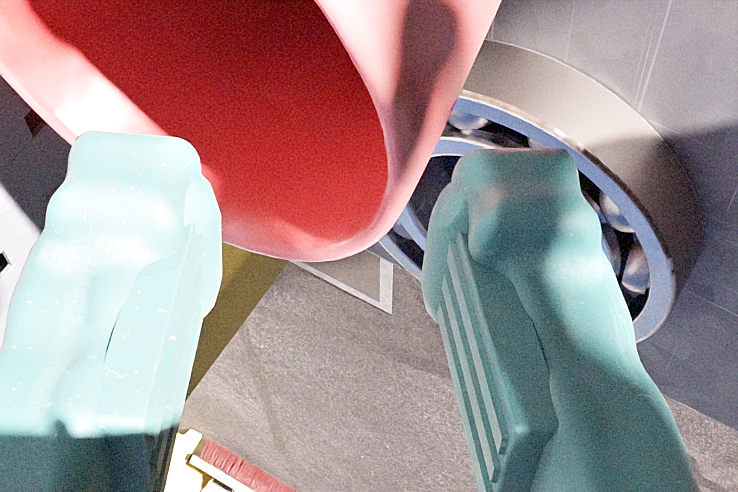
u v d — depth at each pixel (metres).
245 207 0.229
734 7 0.230
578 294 0.120
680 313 0.331
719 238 0.294
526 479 0.109
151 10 0.238
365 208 0.200
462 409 0.122
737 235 0.288
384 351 2.698
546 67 0.271
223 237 0.229
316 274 2.553
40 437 0.099
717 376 0.347
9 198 0.337
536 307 0.116
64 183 0.117
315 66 0.243
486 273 0.120
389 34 0.155
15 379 0.105
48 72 0.227
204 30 0.244
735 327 0.321
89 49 0.231
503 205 0.119
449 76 0.176
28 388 0.104
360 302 2.551
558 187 0.122
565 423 0.104
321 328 2.802
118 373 0.105
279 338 3.021
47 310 0.112
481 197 0.122
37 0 0.221
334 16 0.148
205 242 0.125
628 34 0.254
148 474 0.106
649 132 0.271
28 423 0.100
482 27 0.190
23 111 0.325
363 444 3.344
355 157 0.220
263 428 3.792
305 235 0.215
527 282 0.119
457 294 0.123
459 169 0.127
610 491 0.100
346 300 2.584
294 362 3.106
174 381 0.113
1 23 0.217
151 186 0.116
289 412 3.492
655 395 0.110
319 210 0.217
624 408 0.108
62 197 0.115
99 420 0.101
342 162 0.222
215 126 0.239
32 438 0.099
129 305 0.112
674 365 0.357
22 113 0.325
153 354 0.107
